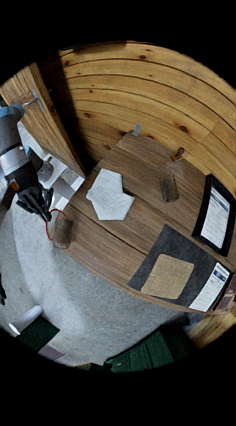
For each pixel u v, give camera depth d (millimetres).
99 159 1037
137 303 895
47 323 702
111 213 364
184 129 315
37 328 494
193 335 404
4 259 967
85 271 998
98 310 871
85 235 367
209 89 93
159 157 441
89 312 859
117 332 760
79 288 945
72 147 697
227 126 157
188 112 234
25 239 1065
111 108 410
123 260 346
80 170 1030
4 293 740
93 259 347
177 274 324
